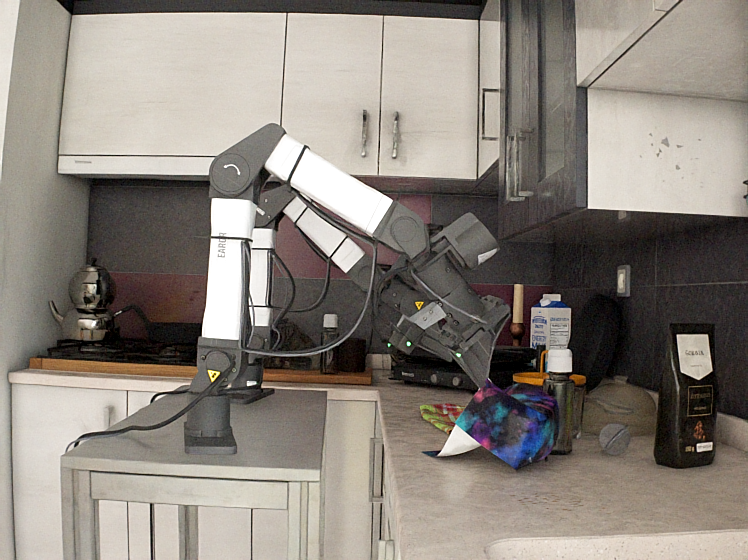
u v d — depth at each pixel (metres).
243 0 2.323
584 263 2.264
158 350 2.099
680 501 0.886
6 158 1.929
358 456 2.016
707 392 1.092
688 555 0.751
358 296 2.622
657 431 1.104
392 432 1.367
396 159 2.317
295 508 0.921
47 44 2.140
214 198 1.057
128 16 2.307
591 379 1.870
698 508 0.850
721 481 0.983
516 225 1.701
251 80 2.312
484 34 2.228
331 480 2.011
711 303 1.387
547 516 0.832
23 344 2.083
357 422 2.019
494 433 1.068
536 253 2.645
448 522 0.808
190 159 2.300
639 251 1.794
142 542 1.989
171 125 2.300
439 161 2.321
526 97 1.615
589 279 2.207
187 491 0.915
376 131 2.318
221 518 1.998
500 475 1.039
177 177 2.436
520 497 0.918
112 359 2.077
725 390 1.309
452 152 2.323
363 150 2.275
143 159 2.295
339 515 2.009
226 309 1.058
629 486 0.970
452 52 2.334
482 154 2.231
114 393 2.001
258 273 1.536
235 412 1.345
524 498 0.913
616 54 1.039
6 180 1.938
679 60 1.037
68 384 1.978
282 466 0.931
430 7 2.341
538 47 1.508
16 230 2.018
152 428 1.014
